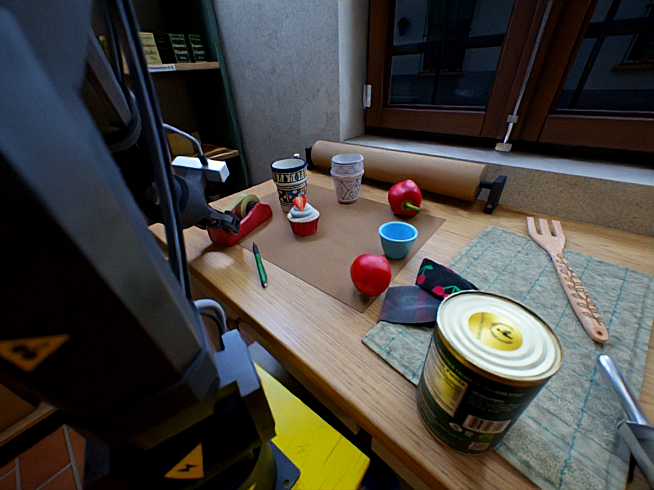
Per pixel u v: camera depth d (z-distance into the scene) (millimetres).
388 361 308
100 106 191
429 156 653
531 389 169
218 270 478
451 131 717
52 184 51
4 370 65
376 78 788
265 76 970
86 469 118
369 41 755
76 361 74
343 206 666
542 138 598
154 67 892
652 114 493
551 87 553
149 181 309
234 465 181
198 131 1355
